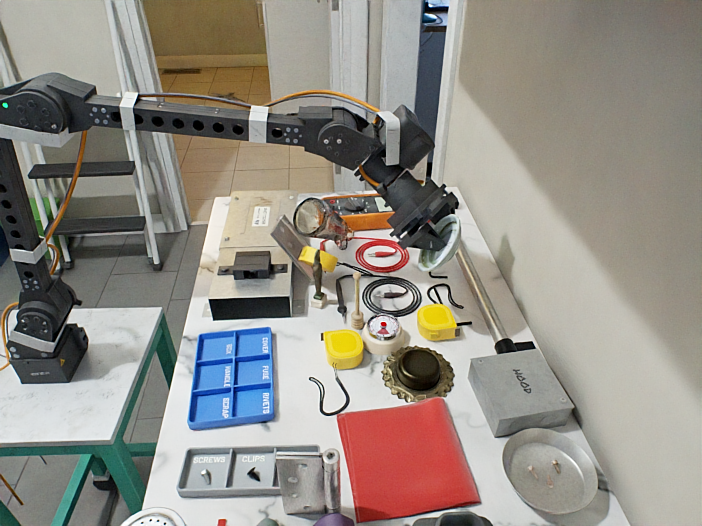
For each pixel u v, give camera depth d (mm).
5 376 989
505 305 885
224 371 761
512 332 834
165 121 706
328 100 3635
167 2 4449
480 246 1022
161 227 2623
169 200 2533
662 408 524
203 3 4482
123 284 2313
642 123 530
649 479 551
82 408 933
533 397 681
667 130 494
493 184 971
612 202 590
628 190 560
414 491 612
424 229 754
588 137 633
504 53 883
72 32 2052
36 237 836
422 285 926
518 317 862
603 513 601
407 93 2199
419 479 626
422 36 2632
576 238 676
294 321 850
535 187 790
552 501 601
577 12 642
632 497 584
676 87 479
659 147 506
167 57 4713
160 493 616
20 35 2039
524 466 636
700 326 465
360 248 1013
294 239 919
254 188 3009
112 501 1526
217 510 600
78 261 2443
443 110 1239
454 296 903
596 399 649
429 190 775
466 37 1082
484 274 952
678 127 479
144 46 2113
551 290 756
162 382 1878
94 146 2343
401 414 698
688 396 485
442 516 527
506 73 879
